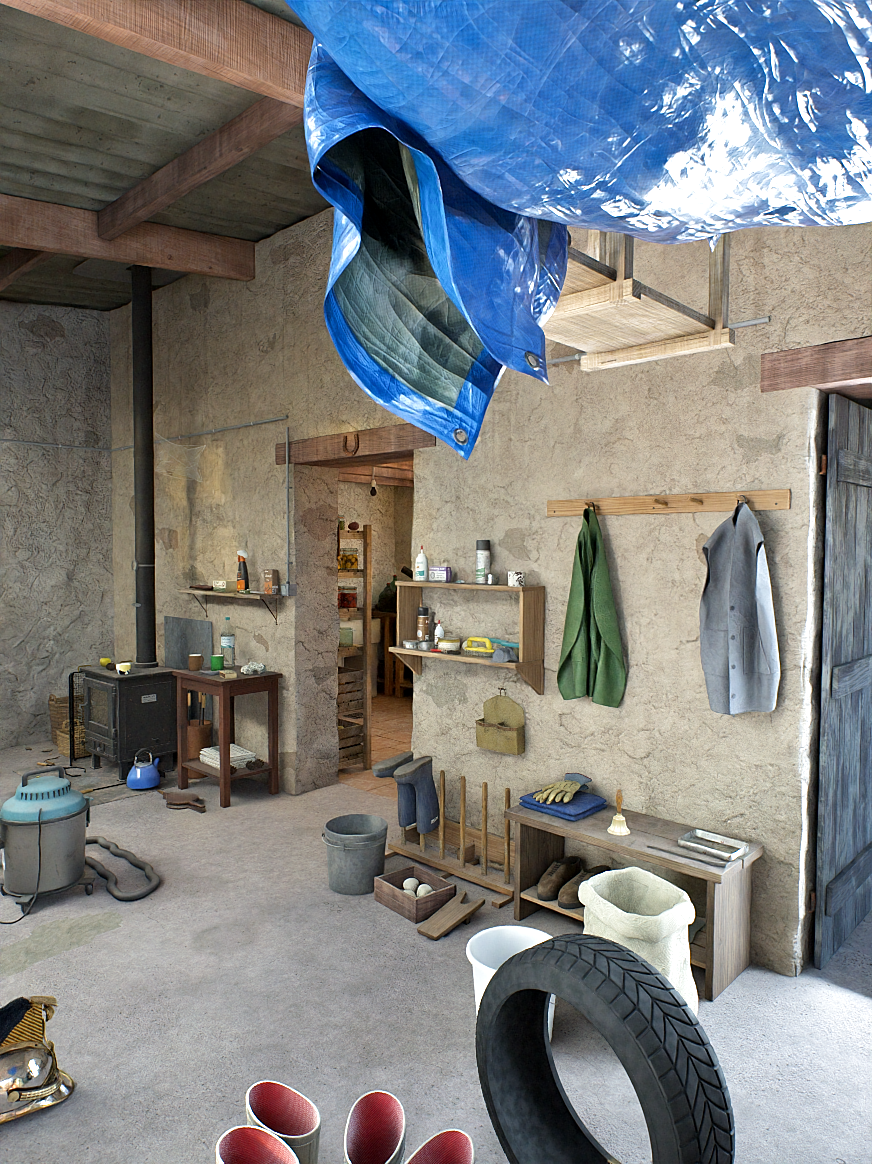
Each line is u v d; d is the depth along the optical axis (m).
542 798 3.069
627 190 0.692
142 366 5.128
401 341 0.843
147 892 3.328
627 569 3.114
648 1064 1.505
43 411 5.895
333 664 4.890
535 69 0.554
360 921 3.116
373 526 8.361
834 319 2.559
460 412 0.838
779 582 2.704
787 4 0.524
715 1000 2.580
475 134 0.598
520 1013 1.983
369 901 3.294
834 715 2.757
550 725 3.386
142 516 5.170
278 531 4.737
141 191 3.770
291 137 3.490
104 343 6.195
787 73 0.604
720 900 2.586
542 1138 1.879
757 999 2.587
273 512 4.763
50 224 3.945
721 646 2.747
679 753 2.980
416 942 2.951
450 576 3.685
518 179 0.655
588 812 3.041
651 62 0.579
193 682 4.674
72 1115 2.046
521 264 0.787
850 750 2.916
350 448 4.235
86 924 3.068
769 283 2.706
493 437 3.561
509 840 3.343
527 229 0.782
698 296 2.875
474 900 3.307
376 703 7.507
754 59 0.590
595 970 1.648
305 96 0.616
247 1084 2.167
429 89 0.553
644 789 3.087
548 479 3.358
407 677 8.184
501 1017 1.946
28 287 5.497
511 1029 1.968
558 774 3.367
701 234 0.859
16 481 5.761
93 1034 2.386
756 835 2.785
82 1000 2.565
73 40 2.631
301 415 4.544
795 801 2.692
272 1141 1.461
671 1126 1.466
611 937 2.374
